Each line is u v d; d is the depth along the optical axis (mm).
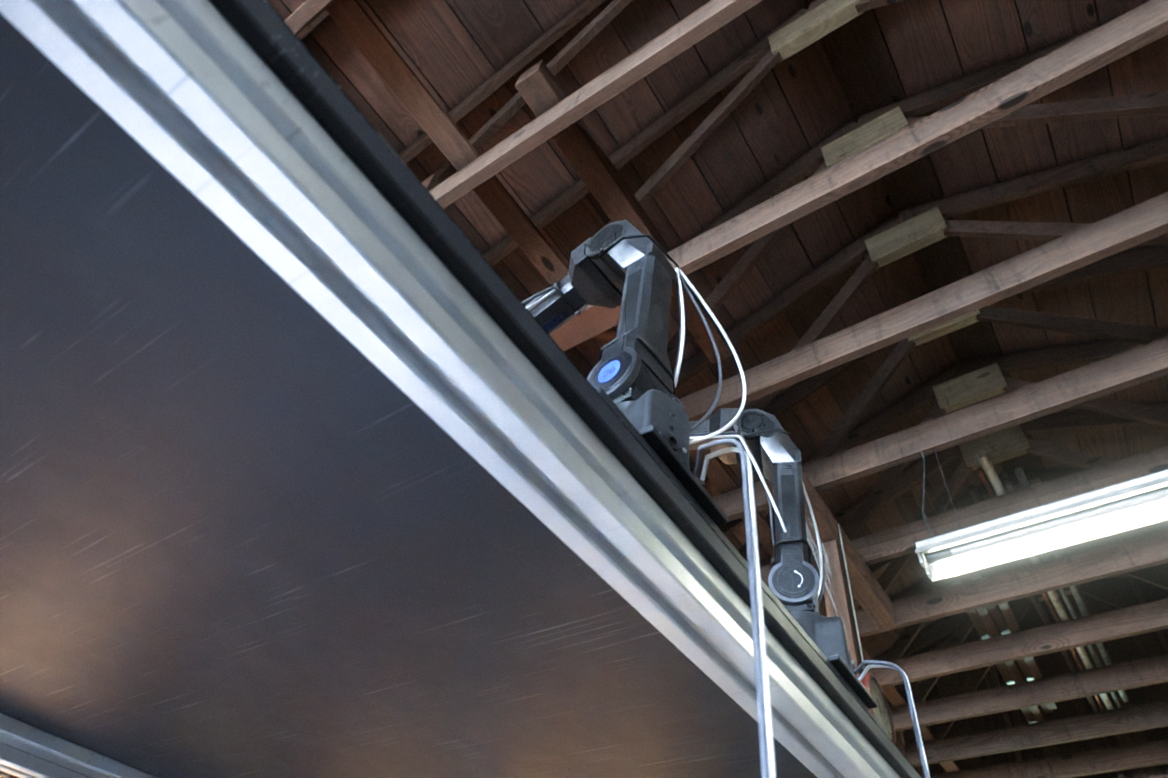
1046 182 3445
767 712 413
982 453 3084
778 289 4096
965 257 4050
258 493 559
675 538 535
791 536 958
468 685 762
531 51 3060
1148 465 2934
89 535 618
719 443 571
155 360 468
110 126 358
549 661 711
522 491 458
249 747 939
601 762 882
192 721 892
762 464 1103
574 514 483
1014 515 2454
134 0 277
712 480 3300
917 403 4625
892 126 3359
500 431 437
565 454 441
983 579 3655
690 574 536
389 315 368
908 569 5714
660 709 768
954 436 2829
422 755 910
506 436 440
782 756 831
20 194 389
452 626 678
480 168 2195
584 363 4088
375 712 829
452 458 513
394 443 507
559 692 757
